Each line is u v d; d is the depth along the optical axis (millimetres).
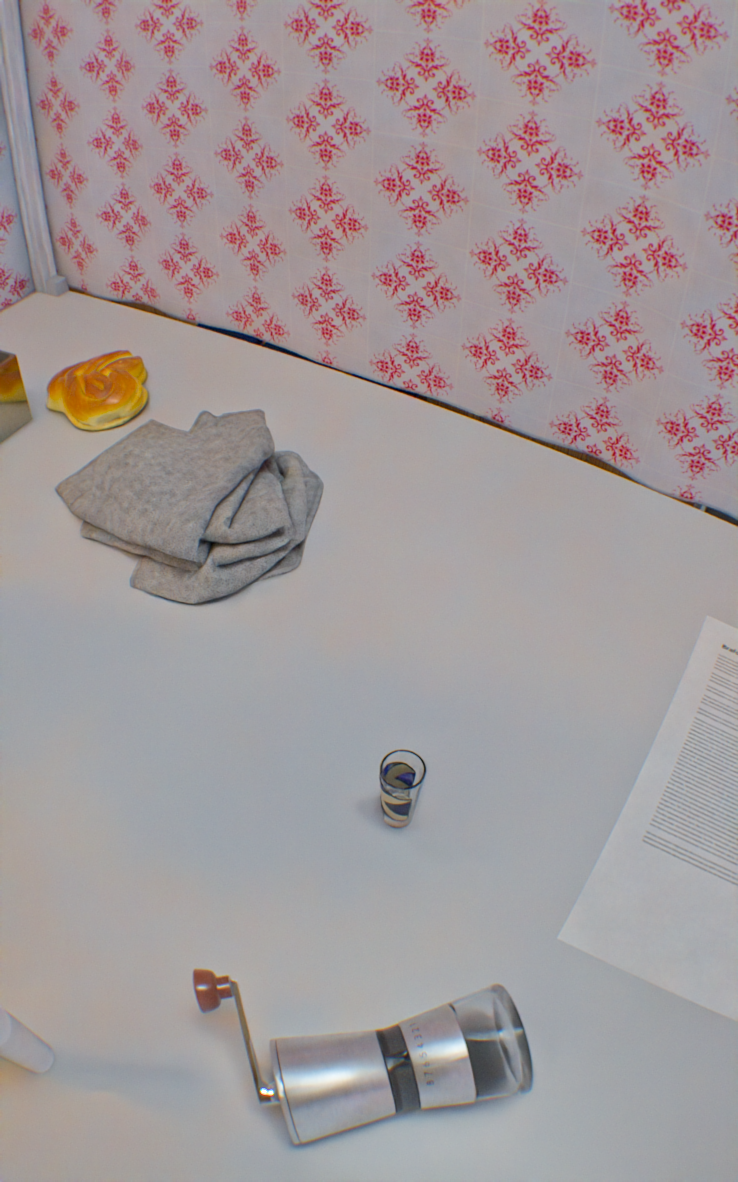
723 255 691
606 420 909
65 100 1003
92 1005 513
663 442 866
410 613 777
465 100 738
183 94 910
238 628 762
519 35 654
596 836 615
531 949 551
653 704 703
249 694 710
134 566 817
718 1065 475
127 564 819
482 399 984
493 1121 460
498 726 689
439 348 973
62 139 1062
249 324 1128
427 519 868
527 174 757
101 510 814
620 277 785
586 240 776
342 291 988
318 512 874
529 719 694
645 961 538
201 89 894
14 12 911
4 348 1141
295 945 554
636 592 798
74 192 1123
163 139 972
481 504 887
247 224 1008
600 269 791
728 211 659
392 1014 518
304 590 796
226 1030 507
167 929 559
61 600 784
